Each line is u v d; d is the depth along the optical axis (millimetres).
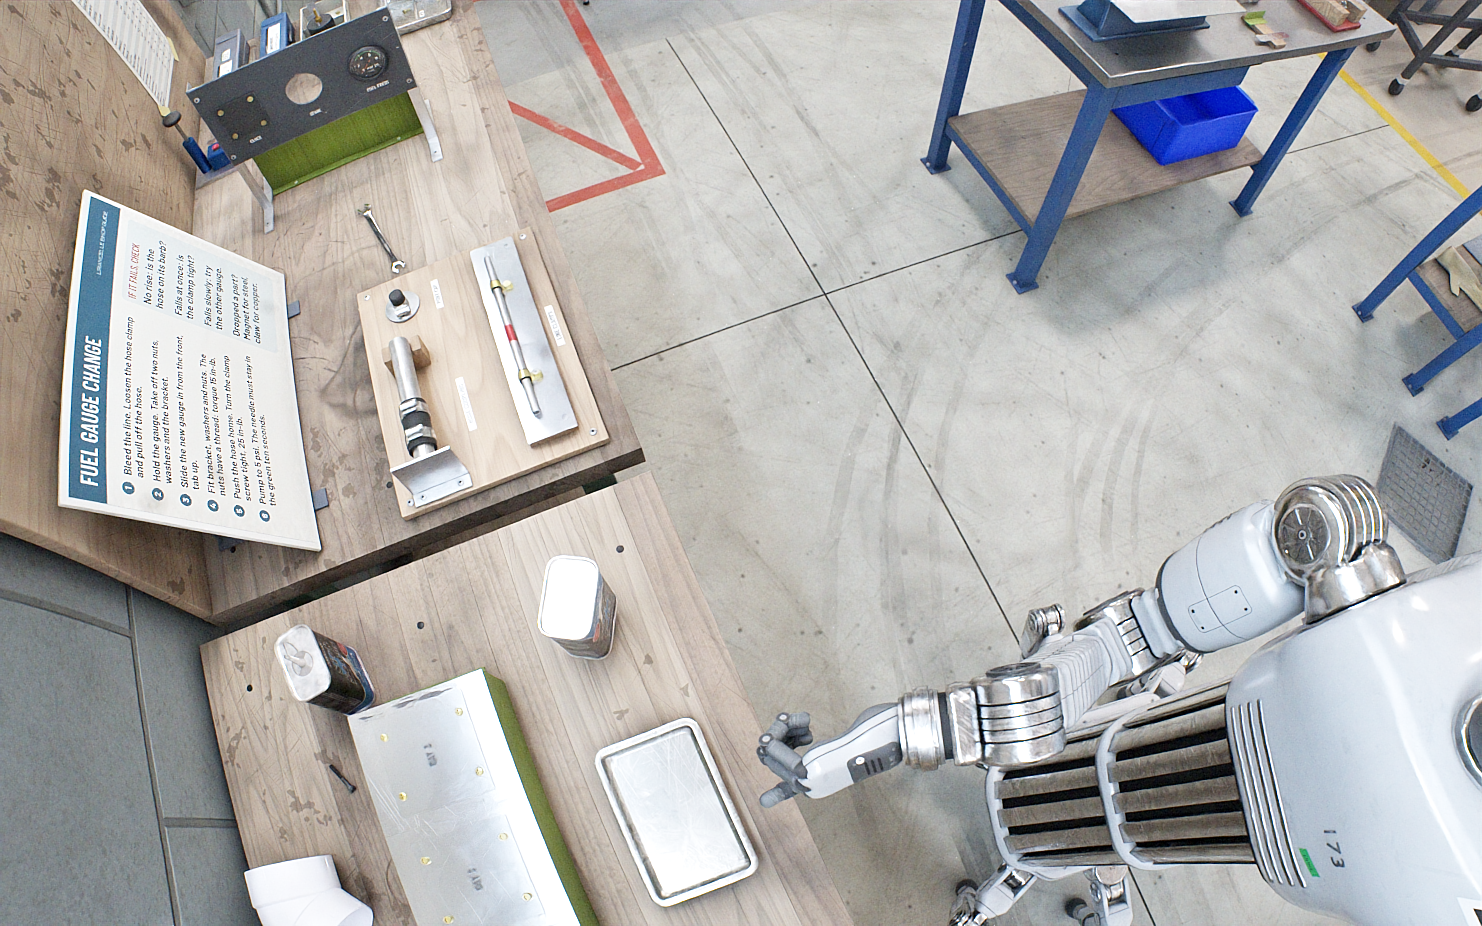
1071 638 731
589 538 849
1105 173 2004
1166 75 1394
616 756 747
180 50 1141
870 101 2408
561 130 2350
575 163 2285
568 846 711
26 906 445
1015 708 531
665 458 1876
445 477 850
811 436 1901
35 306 618
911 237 2163
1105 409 1937
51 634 552
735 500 1832
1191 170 2030
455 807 656
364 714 689
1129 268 2136
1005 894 1235
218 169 1103
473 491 862
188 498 688
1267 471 1863
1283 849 563
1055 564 1765
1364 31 1516
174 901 560
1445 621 468
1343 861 484
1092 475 1860
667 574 832
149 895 538
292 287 998
